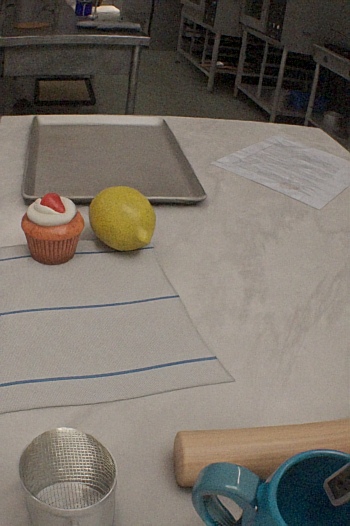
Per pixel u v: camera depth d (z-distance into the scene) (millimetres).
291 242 718
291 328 563
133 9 5548
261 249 691
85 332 516
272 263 667
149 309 559
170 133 969
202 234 704
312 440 381
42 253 590
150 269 619
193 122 1089
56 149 882
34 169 804
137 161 875
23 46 1920
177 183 822
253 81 5118
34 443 302
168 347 513
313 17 3238
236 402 465
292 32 3289
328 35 3345
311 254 698
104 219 605
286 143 1060
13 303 537
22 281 569
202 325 550
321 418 458
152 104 3944
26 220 580
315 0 3153
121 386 463
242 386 483
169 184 815
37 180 776
